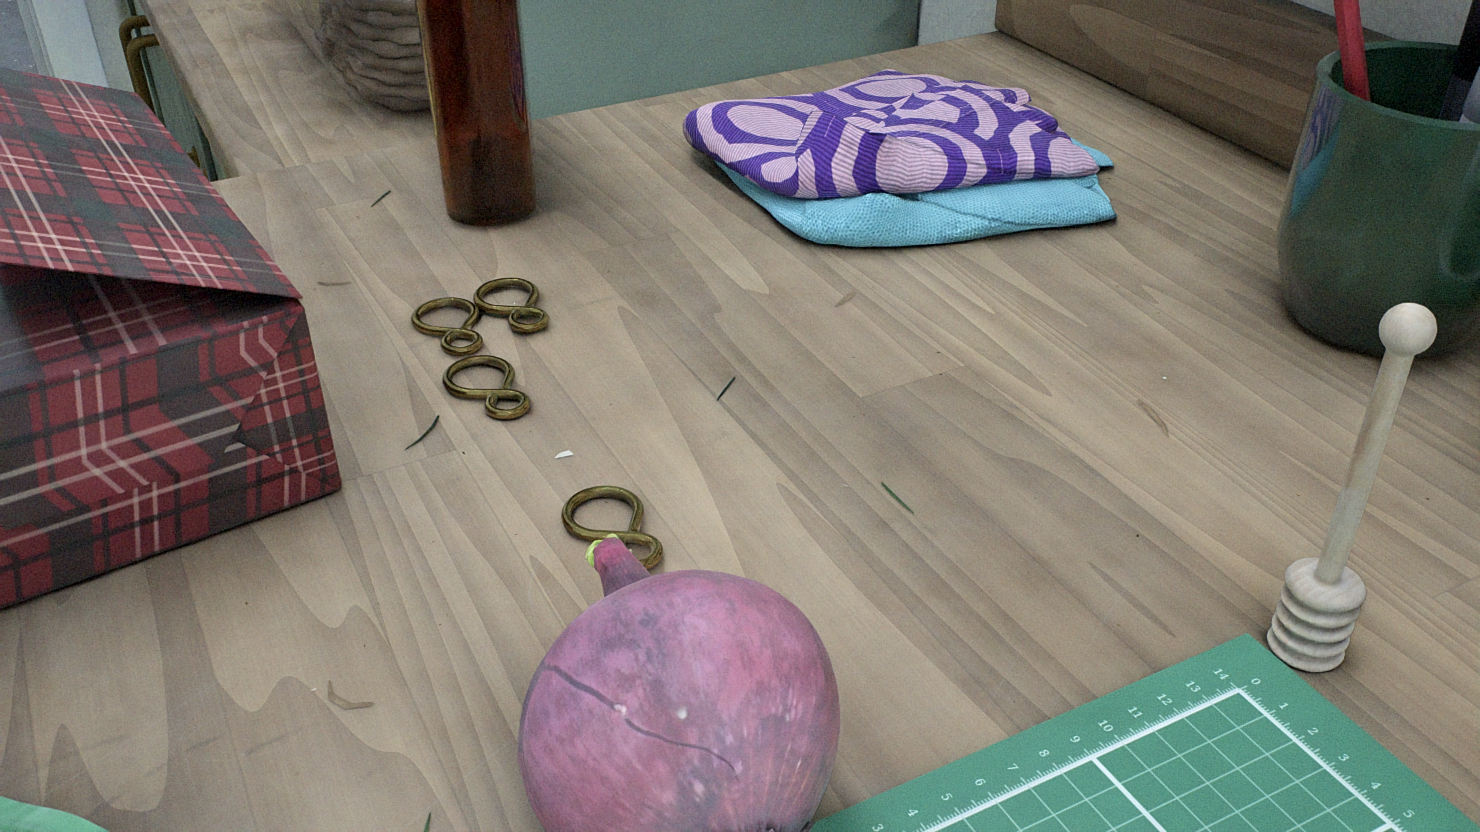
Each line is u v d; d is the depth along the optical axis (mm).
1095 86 733
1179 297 542
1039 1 766
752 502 433
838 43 887
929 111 611
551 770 283
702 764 272
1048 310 534
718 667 277
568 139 676
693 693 274
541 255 574
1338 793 332
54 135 453
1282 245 510
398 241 585
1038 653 377
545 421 471
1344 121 465
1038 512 428
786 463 451
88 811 333
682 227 595
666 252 575
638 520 420
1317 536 418
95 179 428
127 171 446
